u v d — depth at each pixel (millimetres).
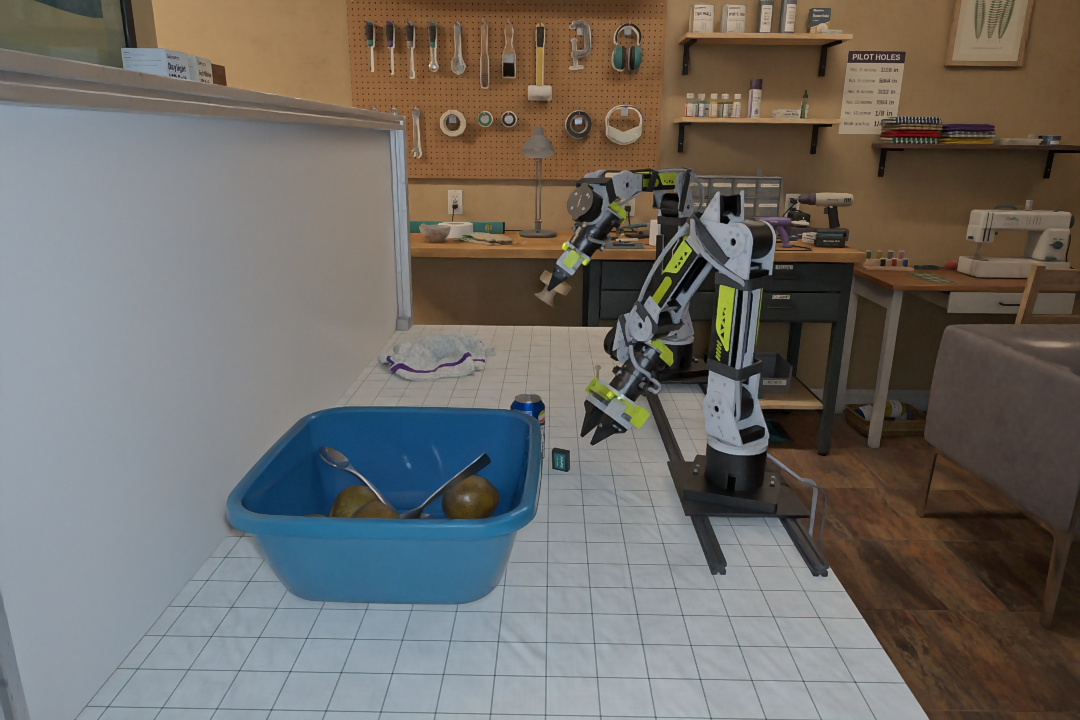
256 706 753
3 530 633
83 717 736
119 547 805
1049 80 3330
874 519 2676
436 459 1162
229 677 793
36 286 670
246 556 1022
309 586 880
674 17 3267
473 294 3632
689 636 867
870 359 3712
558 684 788
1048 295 3081
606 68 3307
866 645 855
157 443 881
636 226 3288
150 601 870
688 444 1418
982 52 3282
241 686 780
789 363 3626
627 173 1446
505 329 2264
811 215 3510
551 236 3271
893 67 3317
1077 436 1946
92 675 761
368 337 1897
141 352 843
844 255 2924
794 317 3027
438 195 3496
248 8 3270
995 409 2253
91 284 750
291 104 1203
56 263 696
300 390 1384
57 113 695
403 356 1846
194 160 962
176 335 922
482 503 1070
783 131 3402
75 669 733
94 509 760
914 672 1902
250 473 927
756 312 1128
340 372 1647
